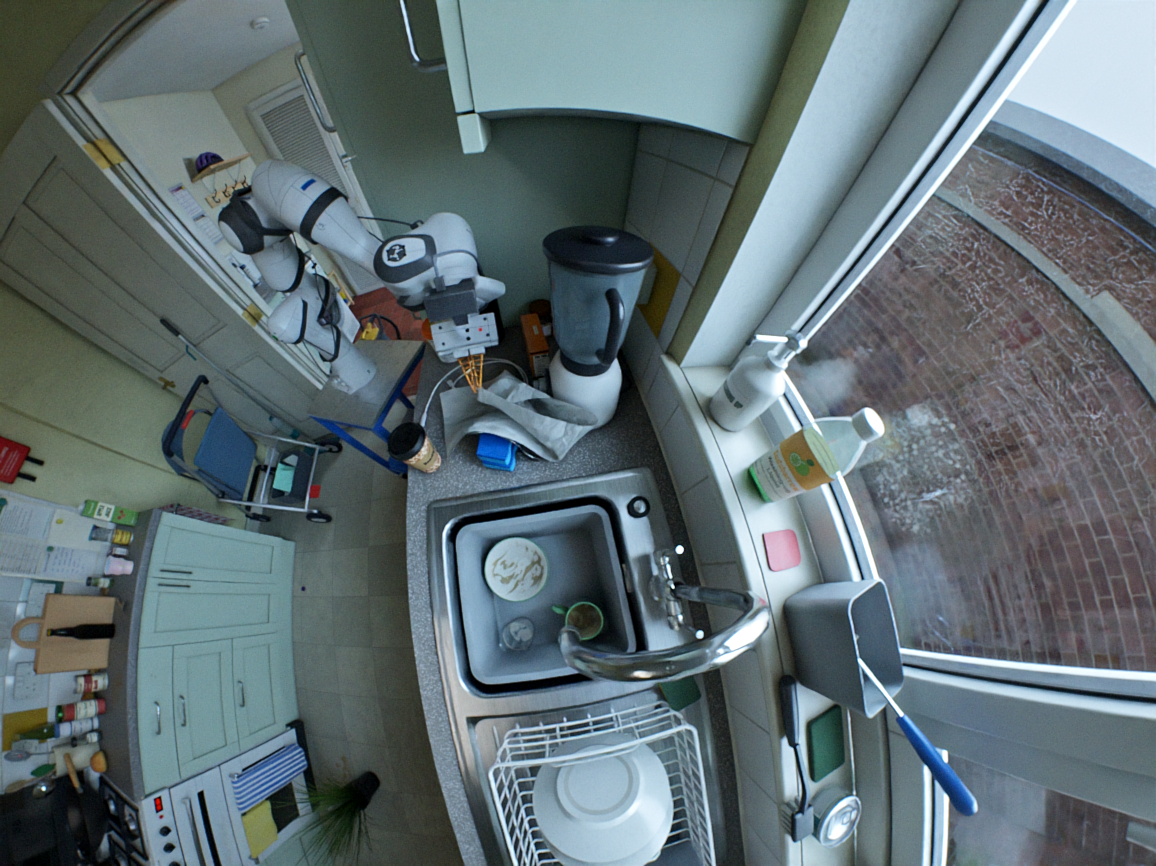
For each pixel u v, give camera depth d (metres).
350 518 1.350
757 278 0.262
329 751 0.773
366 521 1.349
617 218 0.452
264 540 0.987
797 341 0.224
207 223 0.623
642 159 0.309
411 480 0.516
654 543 0.475
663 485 0.524
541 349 0.535
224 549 0.736
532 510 0.533
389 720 0.915
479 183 0.341
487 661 0.441
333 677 0.967
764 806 0.203
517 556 0.604
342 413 0.734
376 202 0.312
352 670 1.002
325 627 1.078
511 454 0.515
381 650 1.069
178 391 0.675
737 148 0.152
